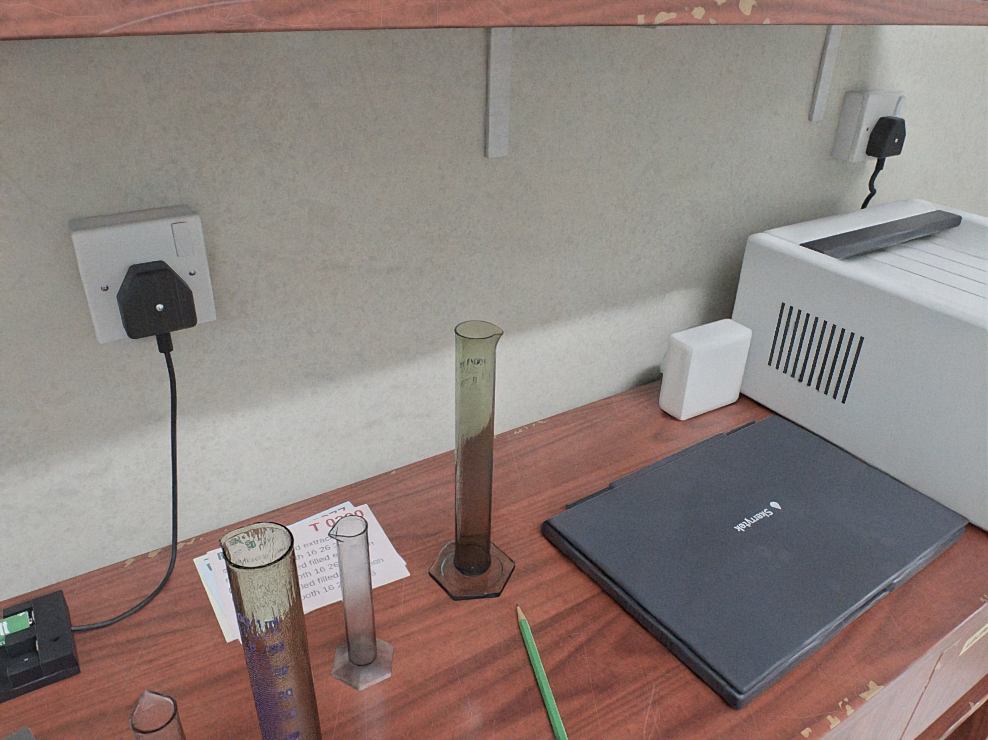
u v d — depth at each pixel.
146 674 0.535
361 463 0.758
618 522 0.660
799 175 0.957
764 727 0.511
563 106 0.709
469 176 0.685
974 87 1.106
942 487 0.717
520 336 0.806
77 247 0.498
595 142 0.749
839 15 0.493
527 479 0.756
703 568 0.612
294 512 0.700
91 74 0.489
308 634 0.573
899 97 0.943
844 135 0.954
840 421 0.798
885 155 0.941
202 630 0.573
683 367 0.828
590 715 0.517
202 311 0.564
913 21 0.540
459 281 0.729
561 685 0.539
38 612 0.553
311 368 0.679
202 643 0.562
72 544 0.622
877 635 0.586
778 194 0.950
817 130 0.939
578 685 0.539
